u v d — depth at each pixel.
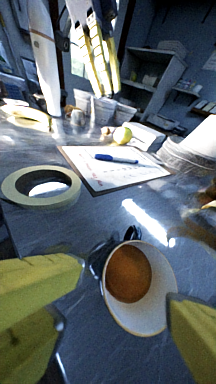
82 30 0.183
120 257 0.102
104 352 0.077
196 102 1.427
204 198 0.268
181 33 1.247
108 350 0.078
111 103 0.436
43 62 0.282
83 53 0.204
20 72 1.126
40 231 0.122
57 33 0.217
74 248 0.119
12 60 1.088
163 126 1.566
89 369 0.071
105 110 0.453
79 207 0.158
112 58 0.238
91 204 0.167
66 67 1.327
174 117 1.681
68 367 0.070
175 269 0.130
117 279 0.090
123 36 1.336
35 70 1.206
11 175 0.141
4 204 0.133
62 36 0.219
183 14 1.176
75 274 0.051
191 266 0.138
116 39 1.339
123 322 0.060
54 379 0.447
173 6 1.198
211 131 0.276
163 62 1.424
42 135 0.285
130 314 0.071
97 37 0.183
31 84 1.228
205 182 0.339
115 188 0.204
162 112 1.767
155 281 0.092
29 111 0.315
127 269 0.097
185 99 1.491
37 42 0.254
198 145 0.308
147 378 0.074
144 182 0.247
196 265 0.141
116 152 0.320
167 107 1.685
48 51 0.269
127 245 0.112
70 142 0.297
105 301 0.063
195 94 1.278
